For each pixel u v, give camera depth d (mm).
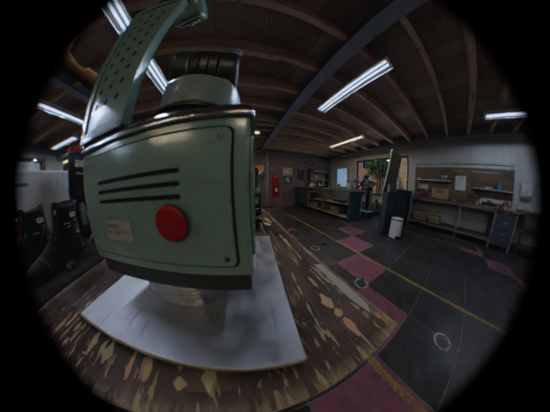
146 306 87
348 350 74
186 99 93
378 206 4008
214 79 103
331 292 174
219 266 97
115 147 57
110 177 58
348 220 3031
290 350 77
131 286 104
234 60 108
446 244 1097
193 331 82
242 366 57
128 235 72
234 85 136
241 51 742
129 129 56
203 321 99
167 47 419
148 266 84
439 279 586
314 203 4811
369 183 3233
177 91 87
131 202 70
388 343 332
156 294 103
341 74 1172
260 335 94
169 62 677
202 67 97
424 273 774
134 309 72
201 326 92
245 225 98
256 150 5133
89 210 52
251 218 112
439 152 1636
